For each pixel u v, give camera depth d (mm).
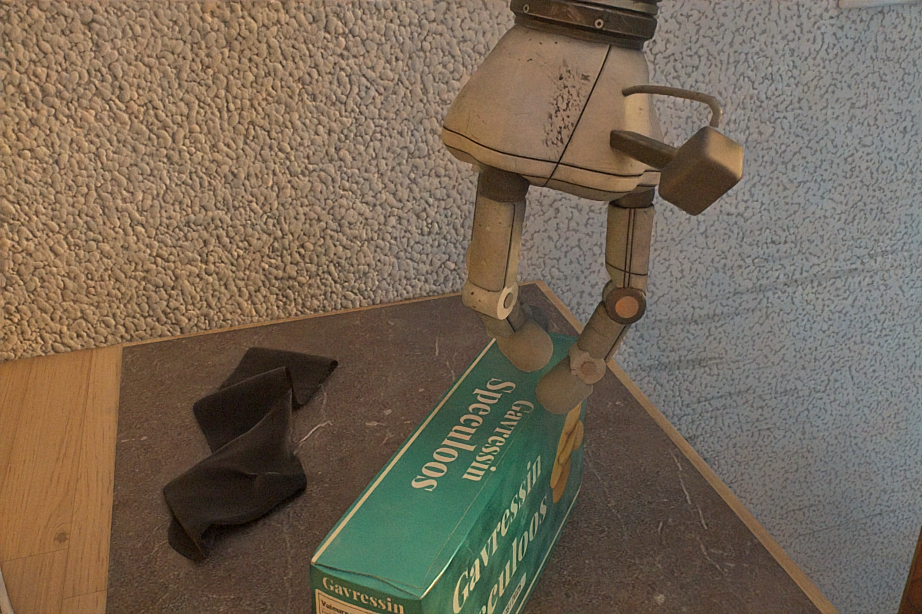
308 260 756
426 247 783
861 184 892
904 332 1002
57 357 717
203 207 710
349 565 348
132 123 667
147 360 707
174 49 653
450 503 380
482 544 383
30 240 682
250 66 673
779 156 849
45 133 652
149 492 562
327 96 700
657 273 867
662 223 843
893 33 826
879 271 950
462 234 787
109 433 623
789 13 785
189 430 621
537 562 476
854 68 830
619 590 481
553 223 809
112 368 700
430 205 766
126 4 631
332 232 751
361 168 734
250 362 686
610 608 470
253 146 700
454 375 677
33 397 666
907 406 1058
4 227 673
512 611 447
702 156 296
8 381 686
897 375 1029
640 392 655
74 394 668
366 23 684
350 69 696
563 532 522
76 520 543
